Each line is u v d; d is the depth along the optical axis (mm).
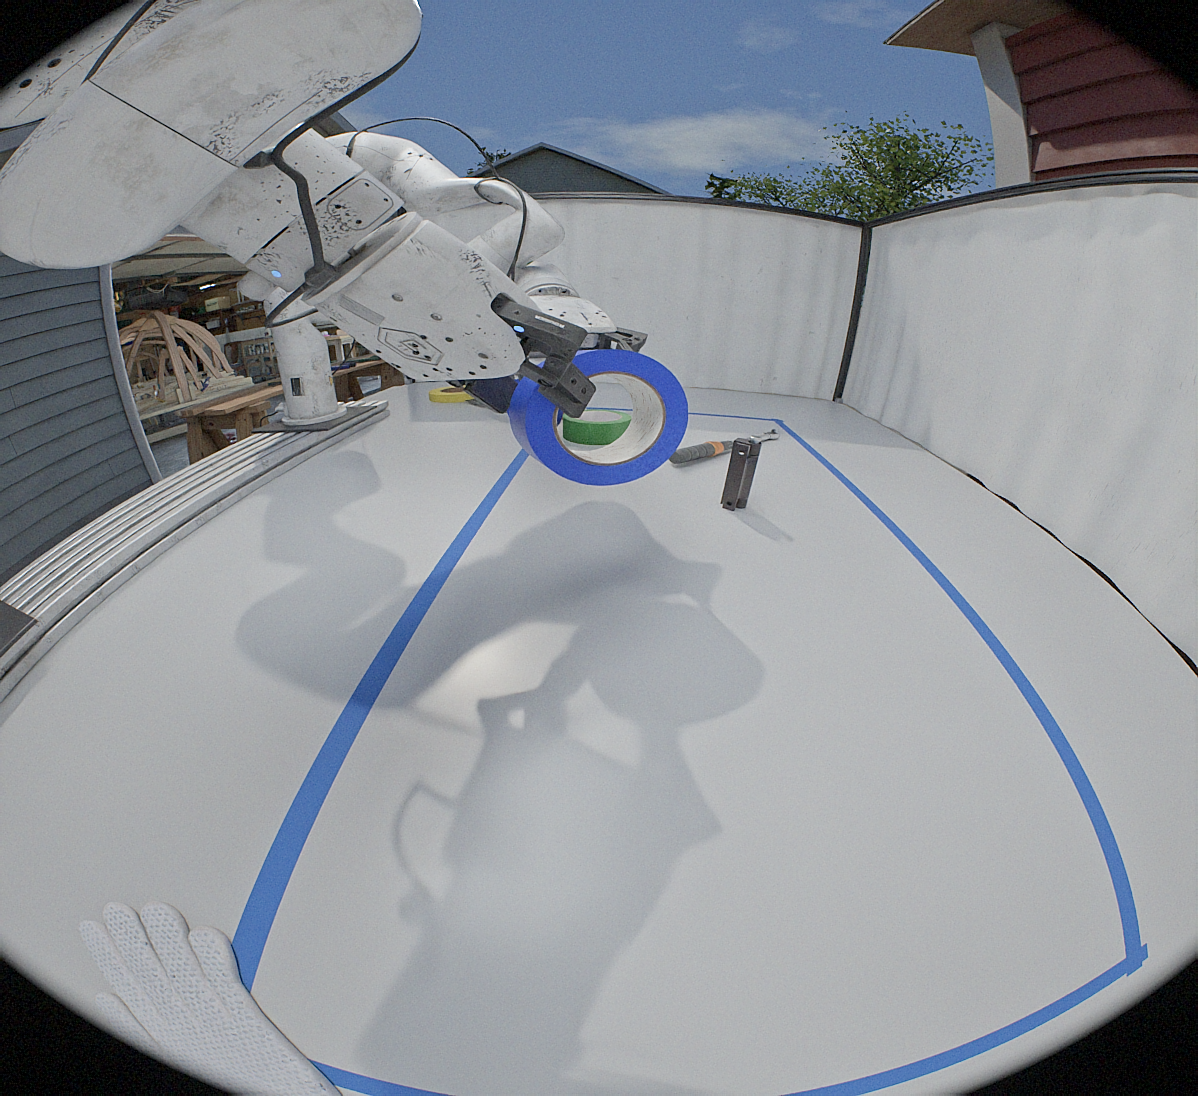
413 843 167
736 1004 81
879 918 116
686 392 1205
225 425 1613
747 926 126
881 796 191
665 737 243
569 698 271
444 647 308
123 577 330
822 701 265
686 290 1110
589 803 200
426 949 109
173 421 4088
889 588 384
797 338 1169
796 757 225
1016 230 439
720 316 1149
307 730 226
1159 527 305
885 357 985
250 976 62
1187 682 200
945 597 368
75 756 148
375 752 219
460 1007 78
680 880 155
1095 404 400
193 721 211
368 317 187
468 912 133
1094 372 387
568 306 422
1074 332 410
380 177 390
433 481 582
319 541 433
